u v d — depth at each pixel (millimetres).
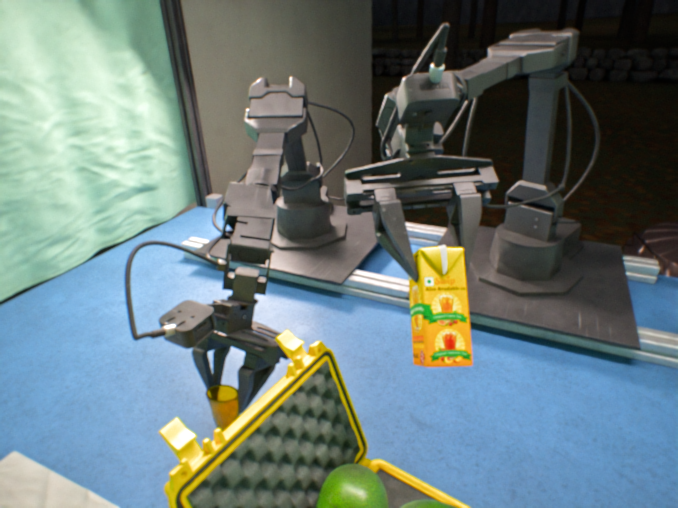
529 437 605
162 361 765
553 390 680
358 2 2470
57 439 625
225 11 1623
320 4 2149
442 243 1036
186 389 704
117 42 1098
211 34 1585
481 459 577
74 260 1080
